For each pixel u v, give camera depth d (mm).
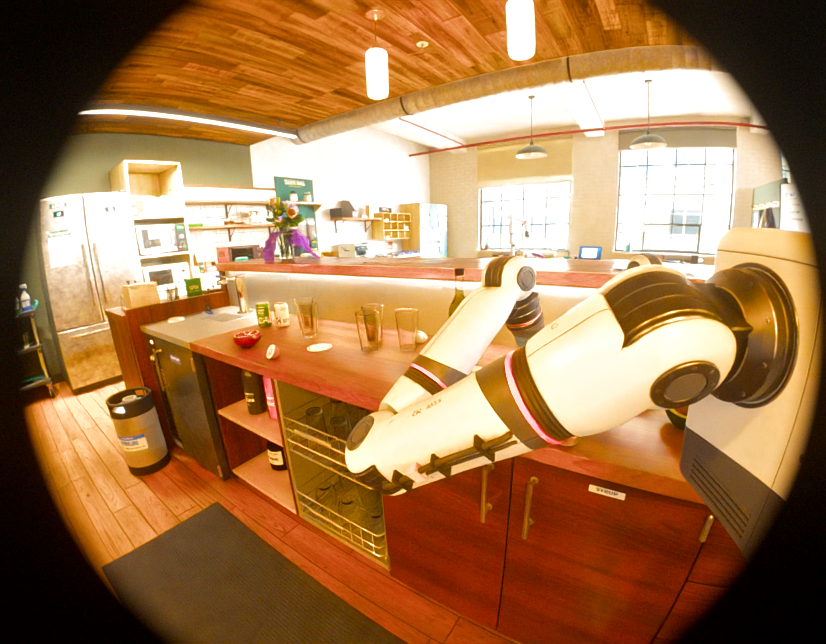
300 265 1786
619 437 698
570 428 271
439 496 923
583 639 781
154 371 1930
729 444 269
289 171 5173
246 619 1048
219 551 1326
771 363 208
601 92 4714
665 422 738
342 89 2967
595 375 245
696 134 5362
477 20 1948
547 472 731
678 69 2565
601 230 6700
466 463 336
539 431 282
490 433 304
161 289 3414
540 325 543
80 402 2649
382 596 1159
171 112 2691
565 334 268
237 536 1410
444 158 8088
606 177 6397
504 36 2136
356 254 6092
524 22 1386
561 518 738
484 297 492
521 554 822
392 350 1293
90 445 2034
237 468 1725
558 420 271
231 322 1830
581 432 273
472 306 489
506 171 7377
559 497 729
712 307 233
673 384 223
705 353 208
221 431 1663
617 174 6278
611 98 4923
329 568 1274
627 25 1843
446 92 3646
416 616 1083
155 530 1409
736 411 263
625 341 238
